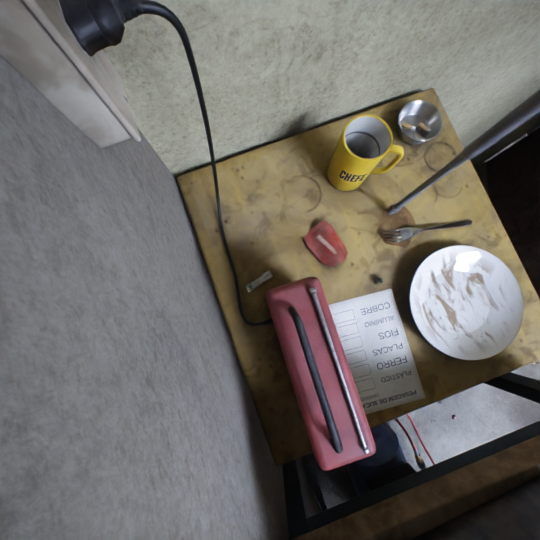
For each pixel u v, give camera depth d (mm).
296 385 256
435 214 405
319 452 247
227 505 182
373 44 326
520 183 1016
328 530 260
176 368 181
